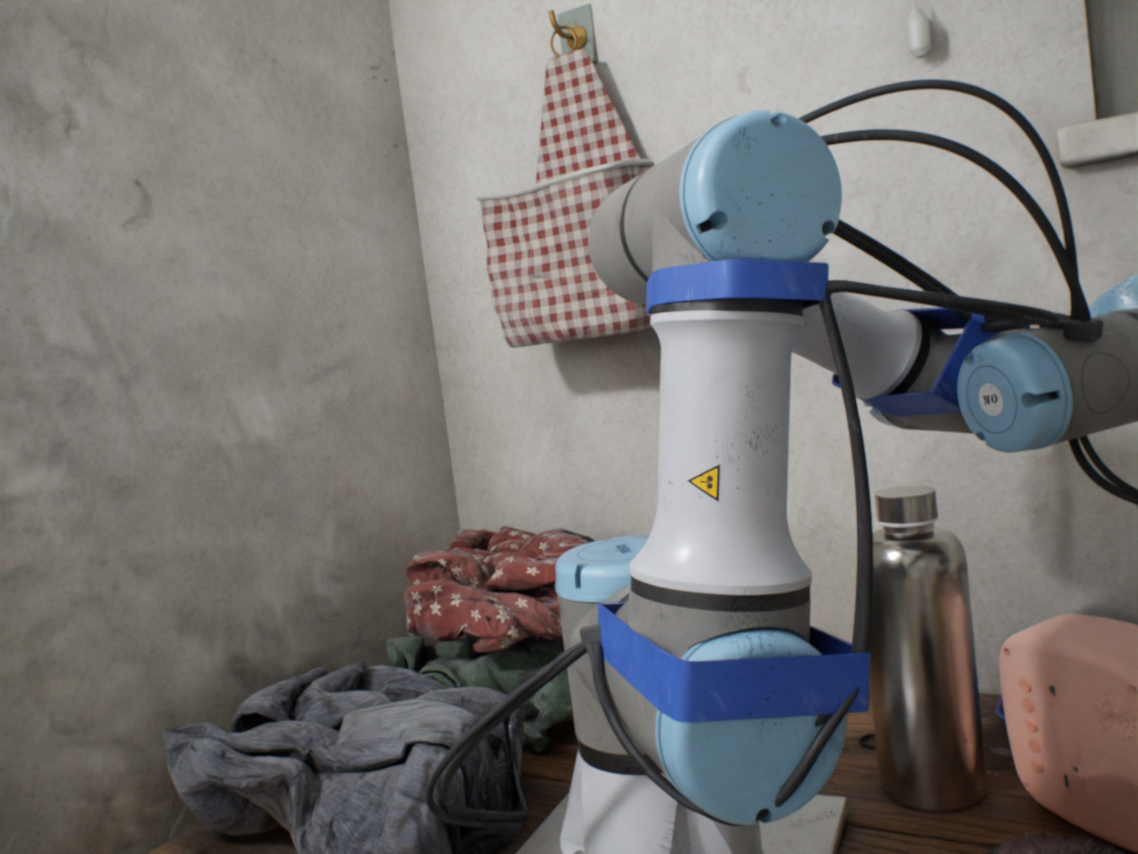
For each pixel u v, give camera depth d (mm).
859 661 409
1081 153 696
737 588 409
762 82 835
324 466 904
